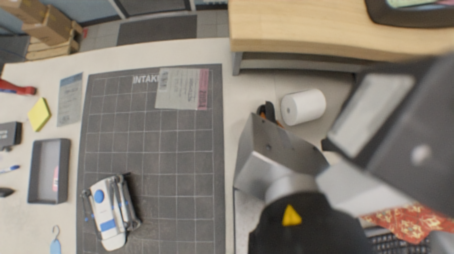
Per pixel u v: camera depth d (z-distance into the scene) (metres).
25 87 0.304
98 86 0.315
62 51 1.225
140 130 0.299
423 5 0.133
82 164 0.288
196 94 0.309
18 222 0.270
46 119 0.301
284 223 0.071
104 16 1.331
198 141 0.296
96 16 1.310
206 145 0.295
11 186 0.282
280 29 0.131
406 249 0.242
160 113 0.305
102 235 0.228
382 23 0.132
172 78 0.315
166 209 0.277
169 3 1.307
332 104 0.312
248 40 0.135
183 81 0.313
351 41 0.130
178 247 0.266
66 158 0.284
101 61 0.329
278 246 0.065
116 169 0.287
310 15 0.134
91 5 1.183
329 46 0.138
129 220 0.241
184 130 0.299
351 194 0.057
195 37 1.359
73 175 0.288
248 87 0.317
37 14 0.985
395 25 0.132
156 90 0.312
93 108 0.307
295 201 0.076
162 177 0.286
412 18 0.121
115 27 1.393
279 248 0.064
